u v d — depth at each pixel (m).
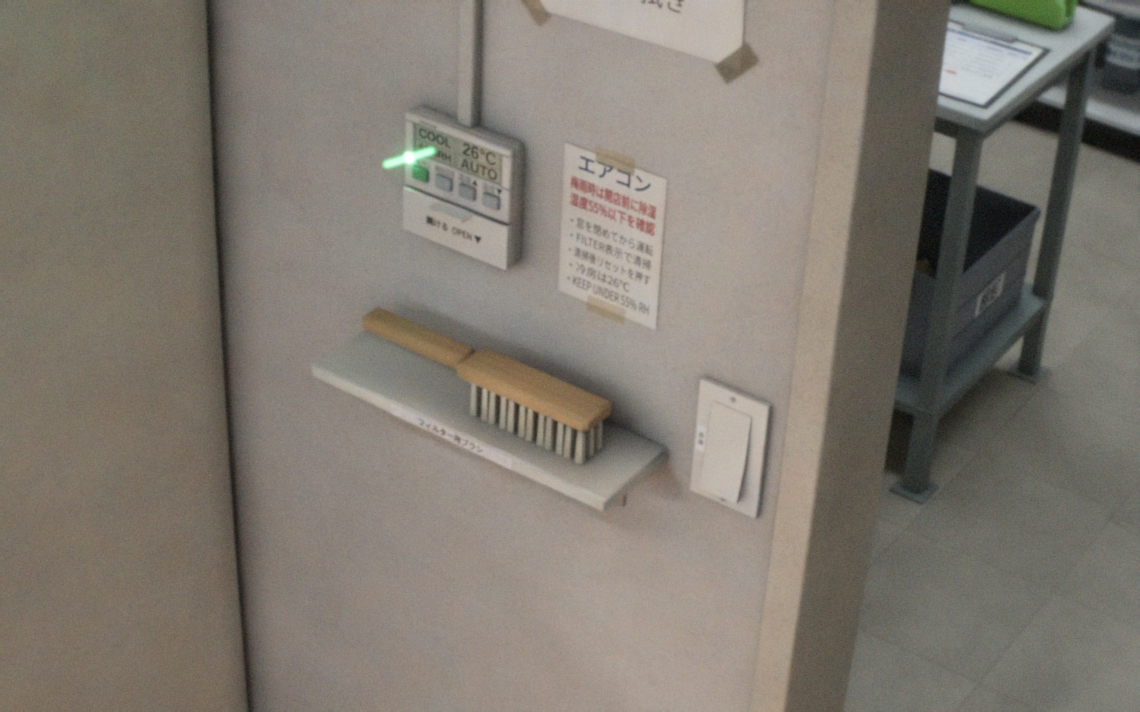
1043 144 5.039
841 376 1.672
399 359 1.913
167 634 2.210
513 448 1.799
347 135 1.886
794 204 1.613
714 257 1.686
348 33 1.829
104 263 1.919
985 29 3.585
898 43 1.533
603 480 1.764
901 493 3.740
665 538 1.862
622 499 1.870
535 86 1.723
